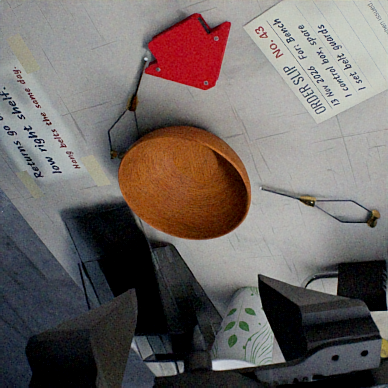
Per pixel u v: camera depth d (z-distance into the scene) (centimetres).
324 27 35.7
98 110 46.7
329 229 49.6
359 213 47.1
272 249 53.6
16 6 40.9
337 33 35.7
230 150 40.9
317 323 19.3
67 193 55.9
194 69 39.8
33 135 51.1
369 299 47.4
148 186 48.0
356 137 41.6
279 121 42.6
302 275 55.3
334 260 52.4
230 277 58.7
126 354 24.2
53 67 44.6
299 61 38.1
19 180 56.6
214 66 39.1
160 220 48.2
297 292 21.8
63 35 42.0
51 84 46.0
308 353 18.4
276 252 53.8
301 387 19.2
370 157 42.5
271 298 23.9
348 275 50.3
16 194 58.5
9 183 57.5
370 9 33.7
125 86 44.1
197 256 57.6
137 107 45.4
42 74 45.4
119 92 44.7
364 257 50.9
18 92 47.6
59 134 50.0
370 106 39.2
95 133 48.8
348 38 35.7
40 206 58.8
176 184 48.8
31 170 54.8
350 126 41.0
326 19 35.2
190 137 39.6
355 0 33.6
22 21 41.9
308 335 18.7
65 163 52.7
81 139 49.8
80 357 19.6
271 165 46.0
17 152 53.4
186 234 47.8
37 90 46.8
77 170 52.9
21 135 51.5
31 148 52.4
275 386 19.0
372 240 49.0
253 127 43.7
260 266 56.0
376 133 40.8
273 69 39.4
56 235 61.9
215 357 51.8
